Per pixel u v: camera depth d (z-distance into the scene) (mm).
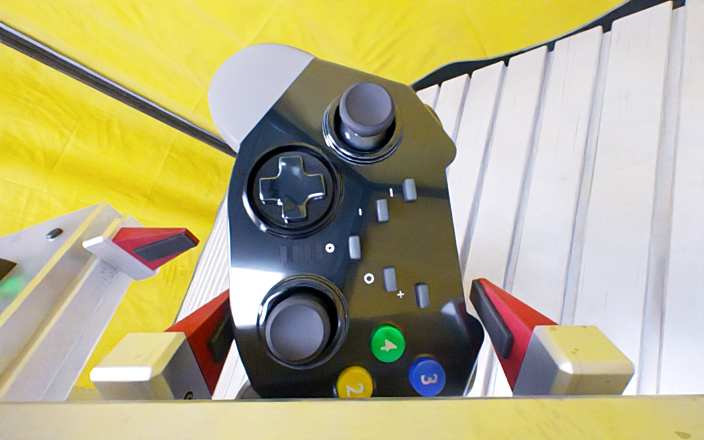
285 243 82
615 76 260
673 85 237
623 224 221
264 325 76
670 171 221
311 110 89
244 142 85
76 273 115
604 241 226
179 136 947
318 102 89
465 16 329
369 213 85
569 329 60
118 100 816
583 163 261
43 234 129
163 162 918
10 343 90
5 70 693
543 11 292
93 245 115
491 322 80
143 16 491
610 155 242
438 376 78
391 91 92
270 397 76
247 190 81
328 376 78
